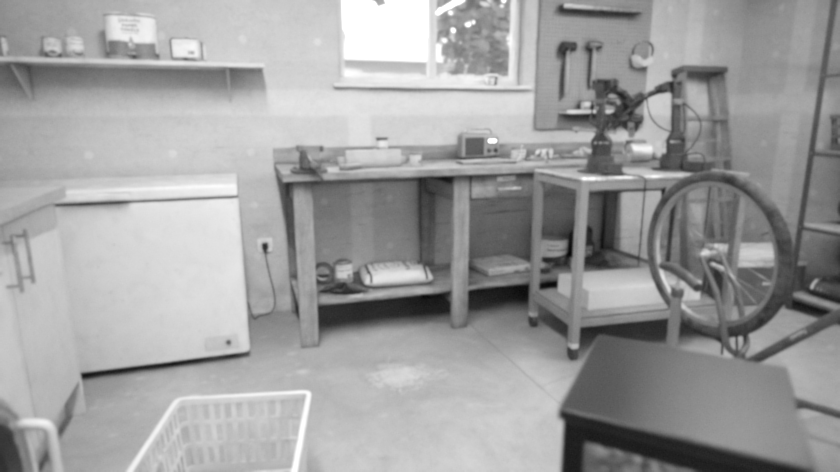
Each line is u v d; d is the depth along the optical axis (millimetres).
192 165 2976
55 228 1960
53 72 2692
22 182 2552
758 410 737
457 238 2892
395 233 3423
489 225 3618
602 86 2533
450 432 2005
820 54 3438
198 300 2494
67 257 2292
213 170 3015
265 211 3148
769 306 1918
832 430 2000
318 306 3364
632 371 852
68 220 2265
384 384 2372
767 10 3757
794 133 3635
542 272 3245
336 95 3139
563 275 2888
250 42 2941
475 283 3067
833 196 3422
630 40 3639
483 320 3122
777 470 629
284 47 3000
